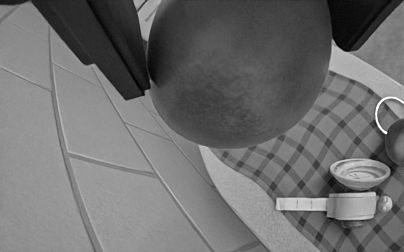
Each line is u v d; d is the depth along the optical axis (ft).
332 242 0.955
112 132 1.764
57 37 3.051
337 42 0.208
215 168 1.512
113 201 1.078
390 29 3.367
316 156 1.167
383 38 3.433
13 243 0.493
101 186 1.112
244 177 1.378
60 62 2.232
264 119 0.176
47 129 1.140
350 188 0.857
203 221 1.511
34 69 1.593
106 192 1.100
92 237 0.782
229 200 1.382
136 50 0.165
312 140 1.206
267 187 1.271
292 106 0.173
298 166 1.209
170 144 2.530
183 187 1.793
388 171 0.762
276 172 1.263
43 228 0.628
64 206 0.801
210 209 1.756
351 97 1.133
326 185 1.081
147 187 1.433
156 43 0.174
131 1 0.191
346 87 1.165
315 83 0.171
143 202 1.255
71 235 0.703
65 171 0.988
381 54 3.411
